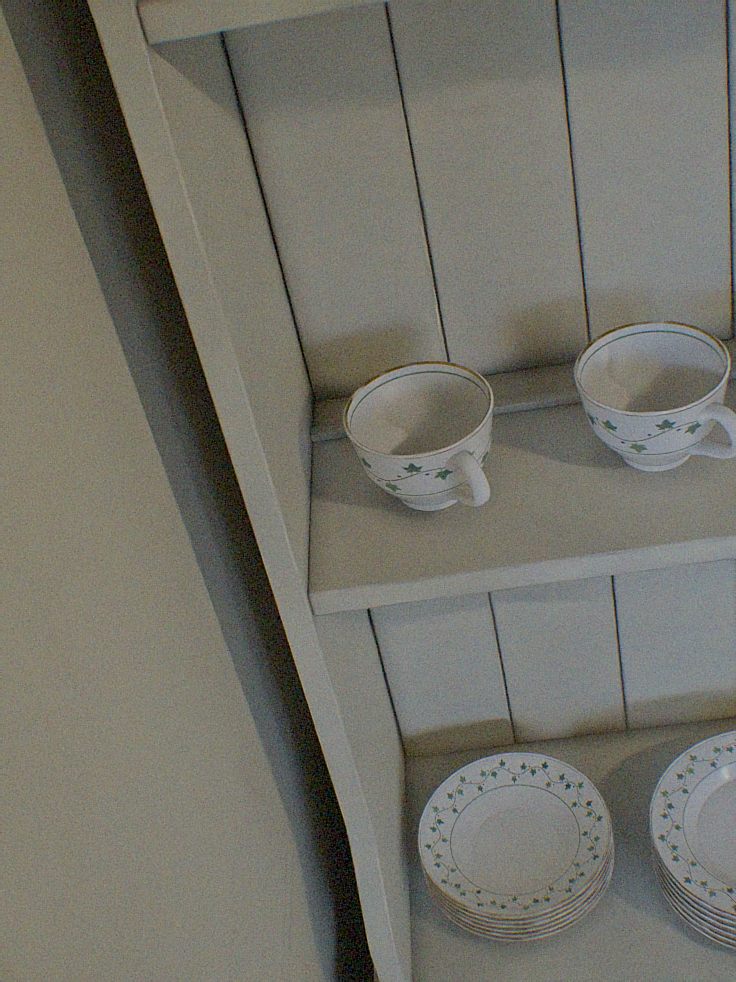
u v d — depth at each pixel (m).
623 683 1.150
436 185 0.860
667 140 0.843
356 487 0.889
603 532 0.822
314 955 1.035
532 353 0.940
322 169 0.852
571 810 1.090
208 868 0.777
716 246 0.890
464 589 0.825
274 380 0.819
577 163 0.852
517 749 1.193
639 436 0.811
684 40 0.804
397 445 0.884
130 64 0.614
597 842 1.058
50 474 0.610
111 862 0.618
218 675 0.862
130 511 0.723
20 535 0.564
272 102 0.824
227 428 0.742
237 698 0.904
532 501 0.851
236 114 0.817
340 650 0.927
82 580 0.633
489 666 1.134
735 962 1.021
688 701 1.164
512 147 0.844
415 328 0.926
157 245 0.861
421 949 1.073
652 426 0.803
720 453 0.810
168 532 0.792
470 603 1.088
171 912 0.696
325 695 0.876
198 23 0.607
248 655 0.955
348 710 0.925
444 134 0.839
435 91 0.821
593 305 0.916
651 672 1.141
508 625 1.104
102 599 0.657
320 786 1.158
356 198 0.865
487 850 1.084
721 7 0.792
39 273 0.633
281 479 0.796
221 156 0.752
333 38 0.800
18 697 0.538
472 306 0.916
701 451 0.823
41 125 0.666
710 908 1.003
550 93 0.823
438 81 0.817
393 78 0.816
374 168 0.852
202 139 0.707
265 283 0.835
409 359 0.942
